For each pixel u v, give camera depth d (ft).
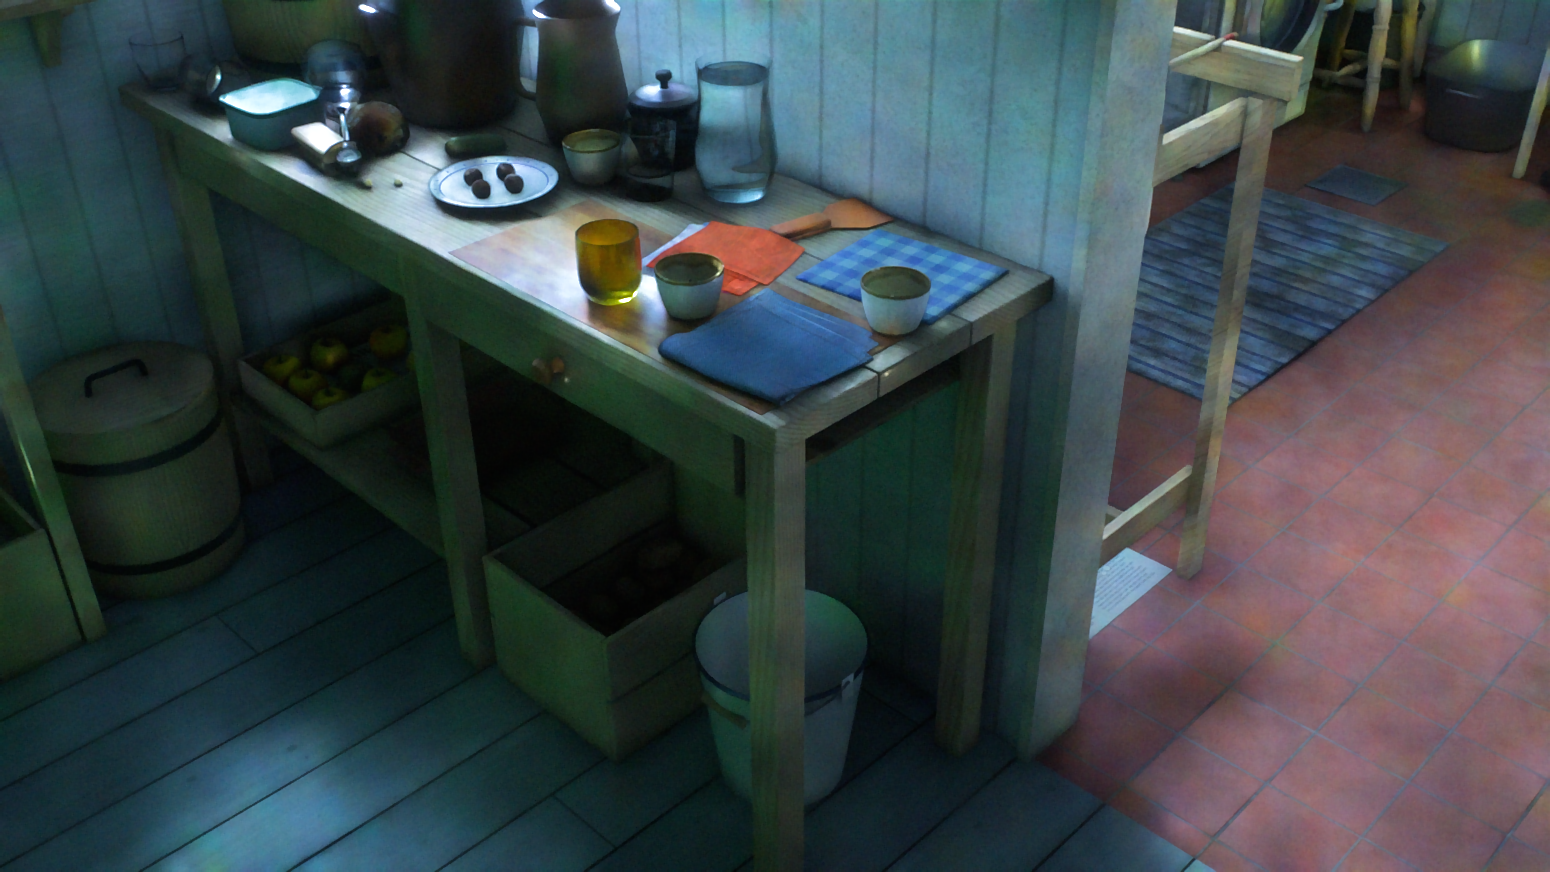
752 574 5.753
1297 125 14.686
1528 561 8.758
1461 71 14.875
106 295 8.627
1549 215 12.851
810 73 6.648
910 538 7.434
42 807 7.199
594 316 5.830
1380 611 8.380
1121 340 6.388
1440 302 11.515
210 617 8.400
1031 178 5.999
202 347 9.201
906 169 6.465
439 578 8.687
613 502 8.080
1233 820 7.081
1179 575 8.655
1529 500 9.279
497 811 7.158
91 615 8.148
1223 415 8.072
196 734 7.613
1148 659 8.051
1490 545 8.891
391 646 8.181
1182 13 13.148
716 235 6.356
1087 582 7.091
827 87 6.608
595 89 7.087
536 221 6.585
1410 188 13.366
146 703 7.810
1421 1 15.621
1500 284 11.765
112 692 7.883
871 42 6.319
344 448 8.541
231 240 9.067
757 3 6.711
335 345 9.088
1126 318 6.343
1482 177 13.566
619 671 7.135
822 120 6.711
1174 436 9.926
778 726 6.070
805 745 6.881
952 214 6.379
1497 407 10.210
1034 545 6.824
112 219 8.482
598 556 8.196
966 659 7.073
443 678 7.959
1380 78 15.441
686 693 7.605
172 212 8.726
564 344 6.002
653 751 7.490
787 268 6.181
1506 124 13.851
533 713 7.728
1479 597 8.479
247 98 7.383
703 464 5.634
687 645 7.453
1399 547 8.880
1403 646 8.127
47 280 8.346
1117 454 9.747
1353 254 12.191
